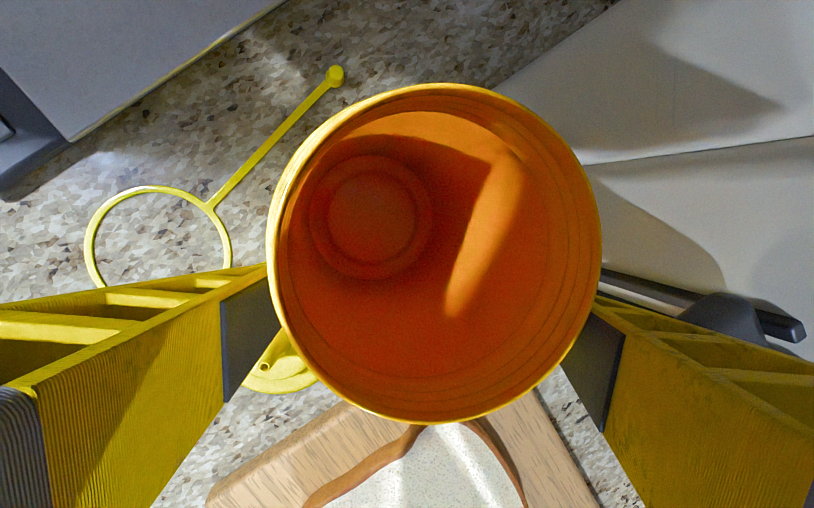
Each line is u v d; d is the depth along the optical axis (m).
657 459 0.056
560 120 0.119
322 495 0.215
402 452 0.215
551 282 0.092
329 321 0.122
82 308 0.061
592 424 0.274
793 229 0.074
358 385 0.079
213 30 0.179
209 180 0.205
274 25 0.200
